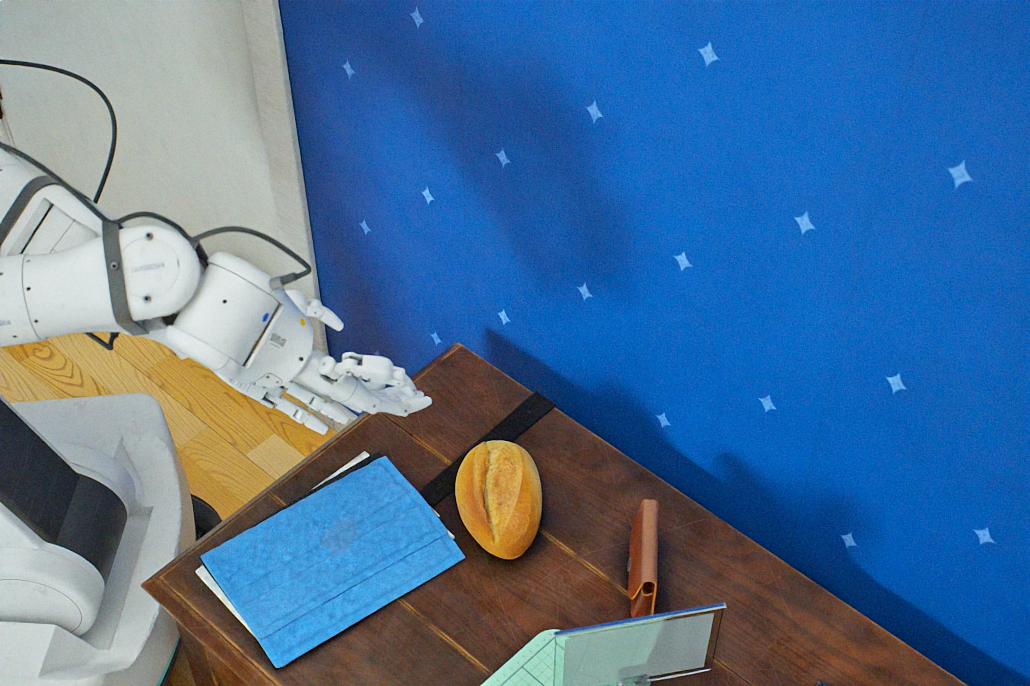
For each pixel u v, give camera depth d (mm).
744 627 1498
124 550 1816
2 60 1457
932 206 1203
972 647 1500
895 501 1454
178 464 1887
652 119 1390
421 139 1700
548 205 1592
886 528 1489
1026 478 1305
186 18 1948
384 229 1884
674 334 1561
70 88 2365
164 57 2060
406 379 1325
